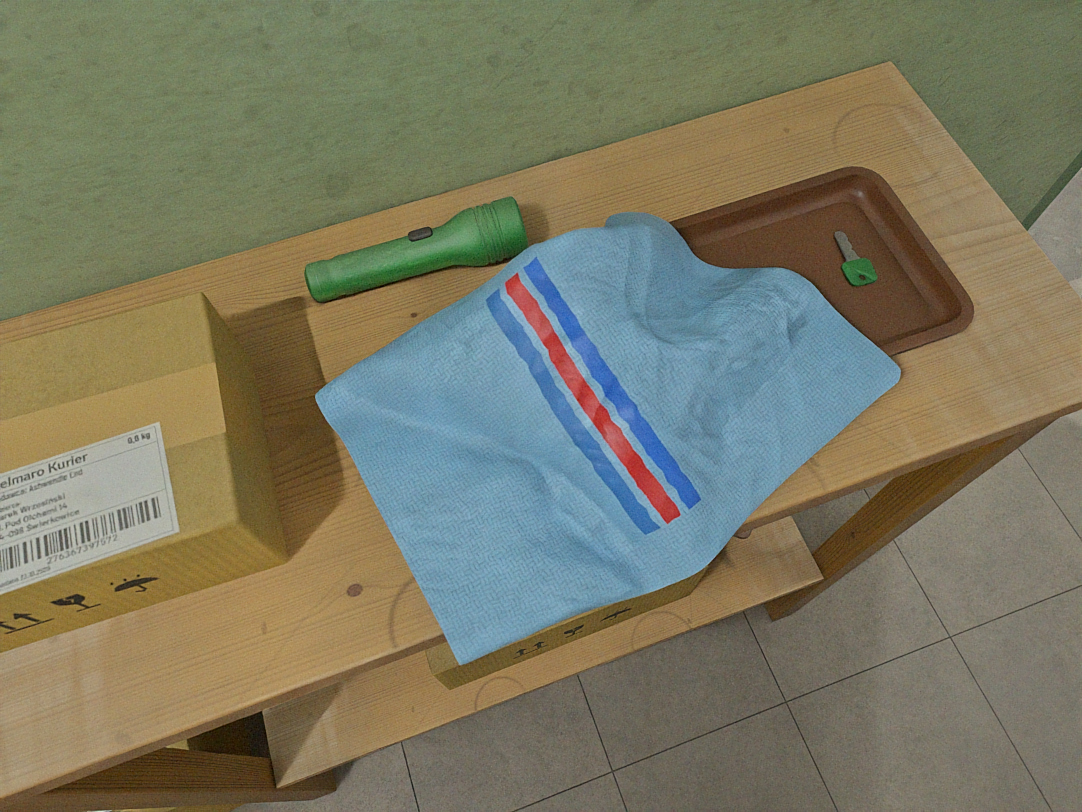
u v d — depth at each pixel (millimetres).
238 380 516
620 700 1276
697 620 1034
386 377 527
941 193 627
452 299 595
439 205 635
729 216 603
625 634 1029
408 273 585
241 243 618
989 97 801
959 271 594
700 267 583
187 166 539
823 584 1090
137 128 502
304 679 478
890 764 1226
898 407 547
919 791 1209
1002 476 1426
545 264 478
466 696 1001
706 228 604
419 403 524
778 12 604
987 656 1292
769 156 648
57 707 475
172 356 475
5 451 450
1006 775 1216
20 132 478
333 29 489
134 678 481
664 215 625
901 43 684
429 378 510
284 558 501
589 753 1243
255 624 493
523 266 485
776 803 1206
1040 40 749
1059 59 787
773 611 1300
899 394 551
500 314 490
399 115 563
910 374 558
